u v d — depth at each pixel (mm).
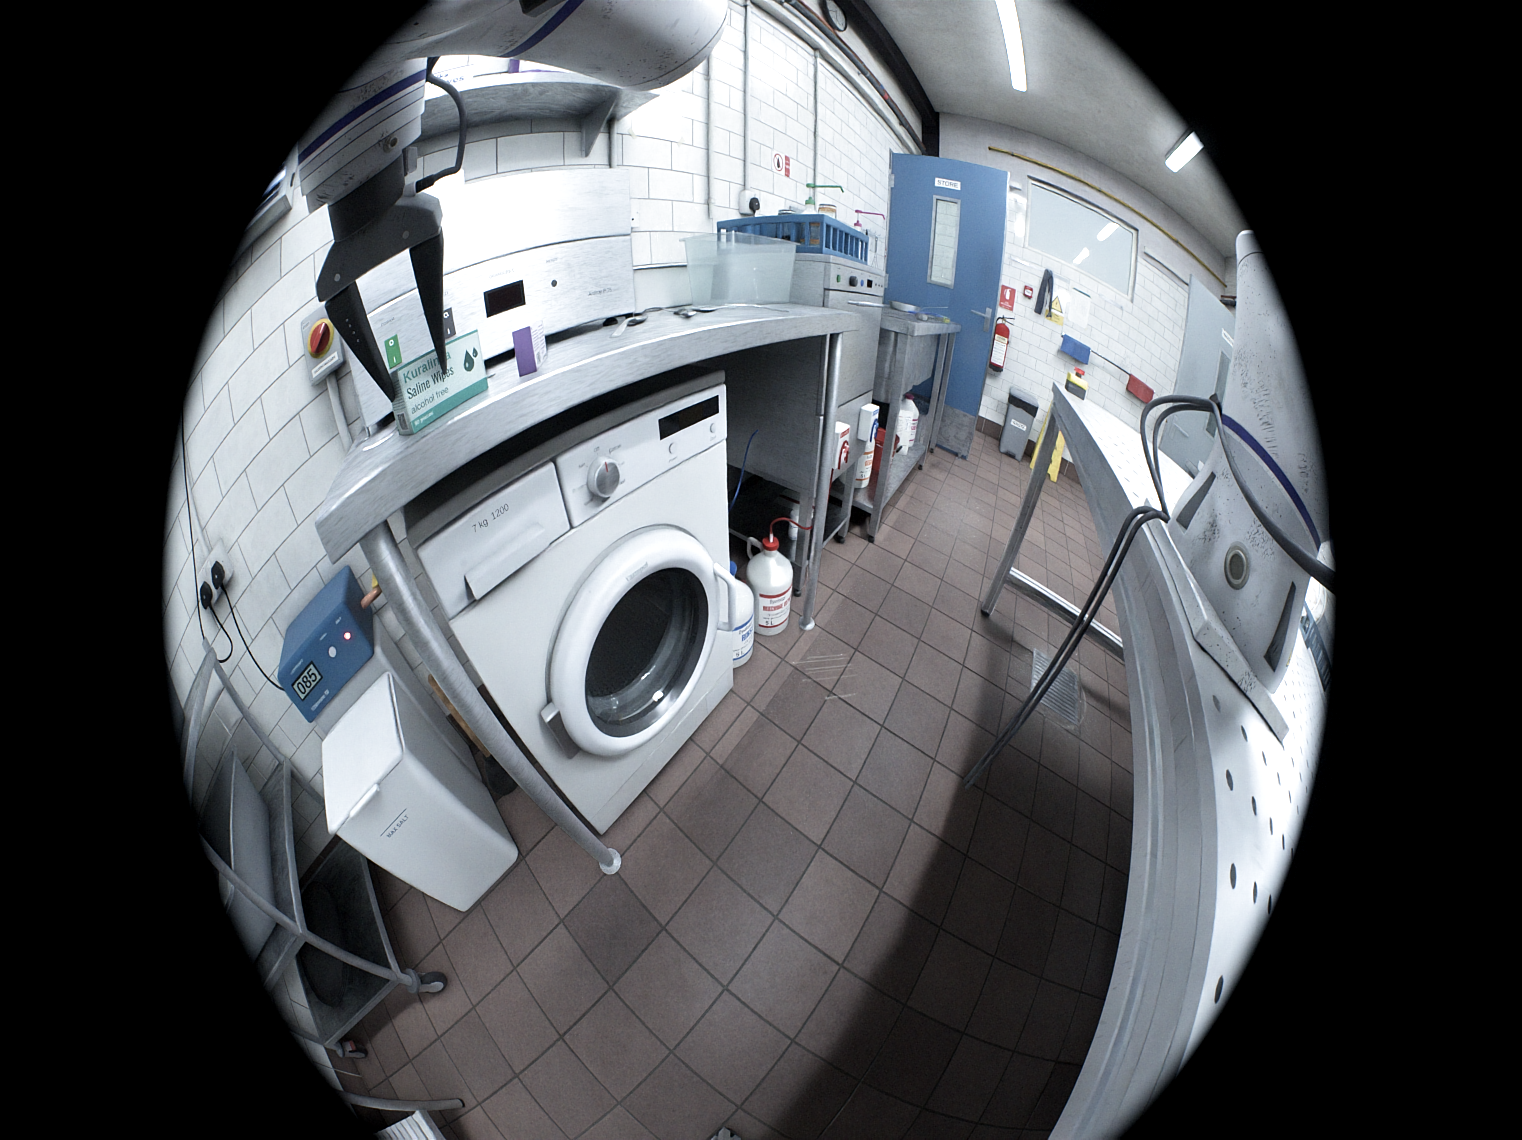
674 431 585
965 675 1195
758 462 1268
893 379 1286
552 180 333
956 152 1758
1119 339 1642
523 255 369
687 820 893
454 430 237
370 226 75
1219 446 92
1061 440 2351
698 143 787
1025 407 2426
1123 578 252
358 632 456
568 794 671
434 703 805
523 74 229
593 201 406
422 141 217
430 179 92
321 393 319
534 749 558
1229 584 86
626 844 836
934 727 1064
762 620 1291
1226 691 76
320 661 371
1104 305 1607
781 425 1132
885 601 1458
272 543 280
